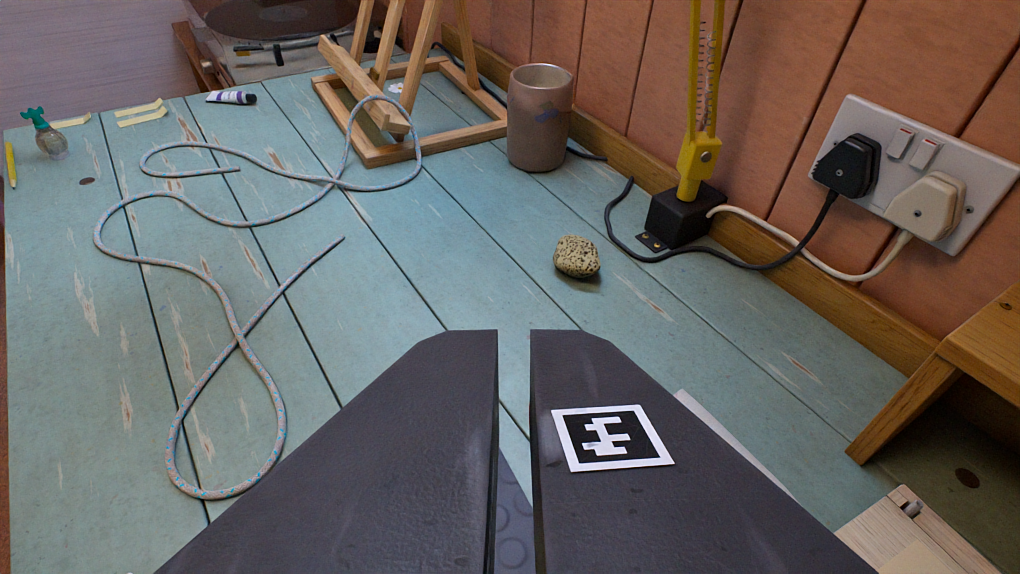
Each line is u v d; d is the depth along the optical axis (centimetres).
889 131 48.5
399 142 78.4
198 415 47.3
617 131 79.5
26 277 58.3
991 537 42.6
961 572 37.0
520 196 73.2
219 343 53.0
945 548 38.1
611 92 77.6
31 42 130.3
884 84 48.3
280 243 64.1
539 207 71.6
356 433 7.7
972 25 41.8
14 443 44.7
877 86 48.8
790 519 6.2
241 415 47.4
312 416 47.7
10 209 66.5
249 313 56.0
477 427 7.8
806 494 44.5
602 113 80.8
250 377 50.3
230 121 84.3
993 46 41.3
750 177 63.5
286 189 72.0
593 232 68.2
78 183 70.9
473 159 79.4
